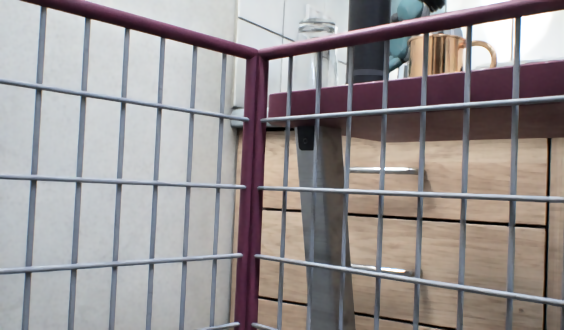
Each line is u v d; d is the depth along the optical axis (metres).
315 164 0.513
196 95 0.916
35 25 0.685
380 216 0.463
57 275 0.715
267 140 0.963
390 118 0.509
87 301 0.752
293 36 1.126
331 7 1.248
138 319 0.825
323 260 0.605
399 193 0.447
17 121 0.668
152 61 0.838
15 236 0.669
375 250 0.848
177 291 0.888
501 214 0.754
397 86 0.482
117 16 0.452
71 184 0.729
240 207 0.556
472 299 0.768
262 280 0.954
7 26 0.656
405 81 0.477
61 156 0.717
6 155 0.658
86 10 0.435
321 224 0.601
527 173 0.739
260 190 0.555
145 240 0.833
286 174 0.537
